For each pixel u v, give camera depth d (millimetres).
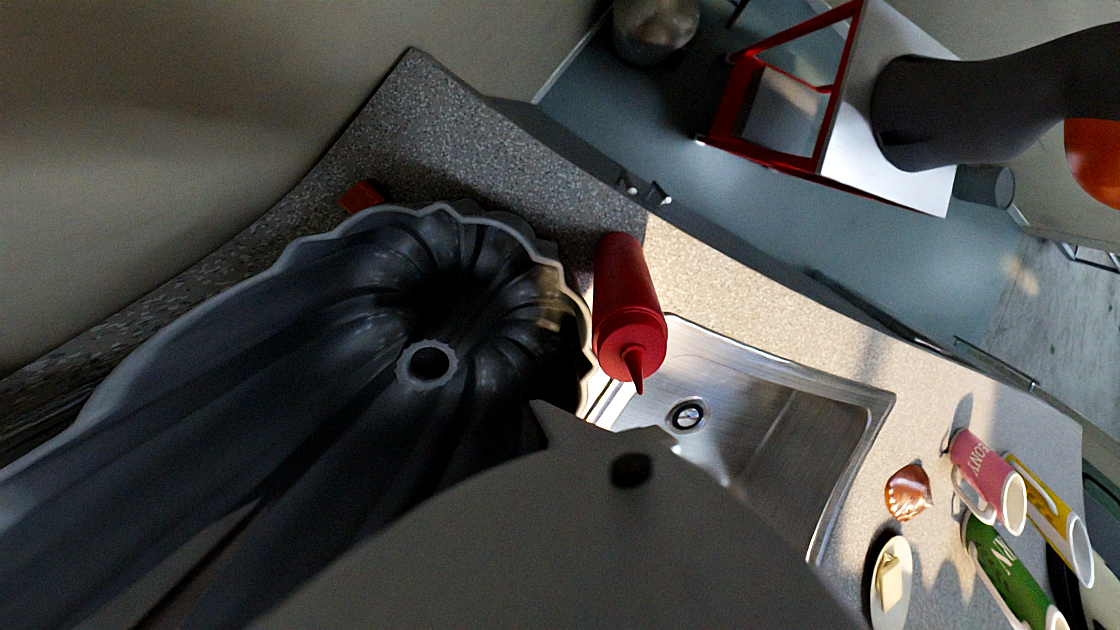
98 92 135
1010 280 2167
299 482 188
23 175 142
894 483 464
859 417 476
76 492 155
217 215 207
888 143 579
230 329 170
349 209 230
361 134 256
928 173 639
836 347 443
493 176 303
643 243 355
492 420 245
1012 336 2174
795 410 565
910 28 651
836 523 419
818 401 549
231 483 178
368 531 185
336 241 195
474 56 454
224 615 169
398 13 250
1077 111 325
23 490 148
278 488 185
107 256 184
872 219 1628
